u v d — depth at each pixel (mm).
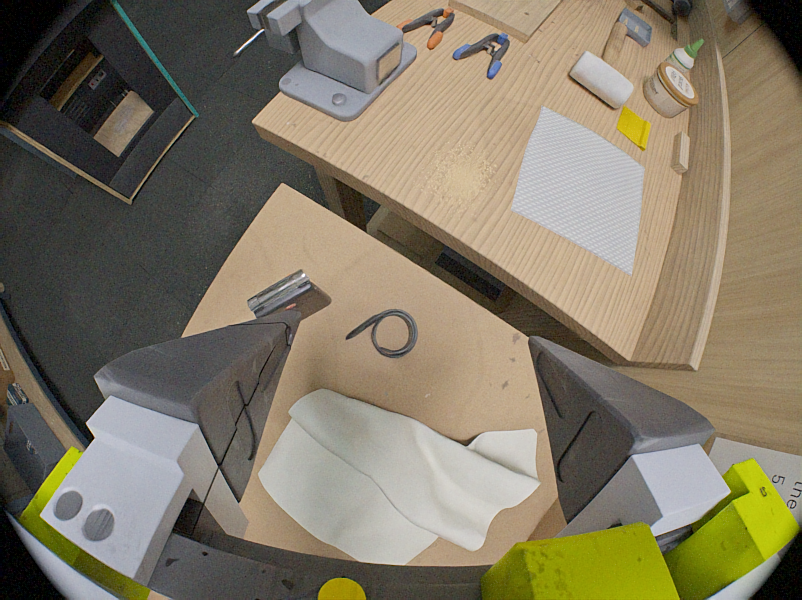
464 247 353
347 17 277
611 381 69
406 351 301
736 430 167
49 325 1061
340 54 288
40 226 1108
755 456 133
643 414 52
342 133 347
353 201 659
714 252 269
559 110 379
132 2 1356
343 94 330
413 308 329
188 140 1244
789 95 173
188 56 1307
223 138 1259
